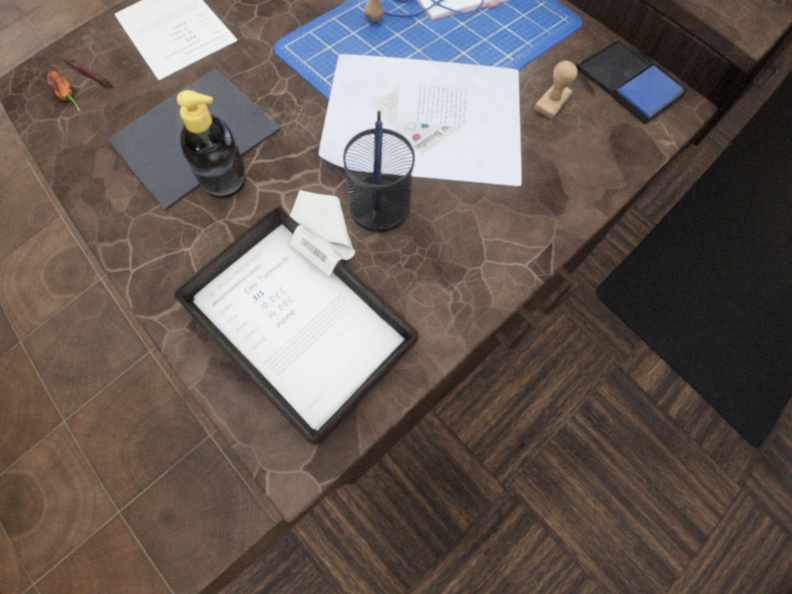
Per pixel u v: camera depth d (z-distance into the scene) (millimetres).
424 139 643
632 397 1314
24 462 1221
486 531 1182
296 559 1152
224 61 702
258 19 739
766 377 1330
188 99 461
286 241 578
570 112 670
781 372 1335
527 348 1366
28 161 1611
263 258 569
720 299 1425
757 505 1196
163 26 734
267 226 576
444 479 1230
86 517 1174
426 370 526
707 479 1226
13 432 1251
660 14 665
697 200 1564
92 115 663
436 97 671
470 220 599
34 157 635
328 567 1147
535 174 627
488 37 724
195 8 751
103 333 1368
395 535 1177
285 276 560
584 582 1134
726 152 1650
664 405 1305
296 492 477
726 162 1632
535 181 623
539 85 689
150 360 1339
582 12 758
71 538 1152
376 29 727
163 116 655
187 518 1183
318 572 1142
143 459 1236
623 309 1408
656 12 667
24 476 1206
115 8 758
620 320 1401
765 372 1336
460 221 598
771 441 1263
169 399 1298
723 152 1649
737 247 1497
